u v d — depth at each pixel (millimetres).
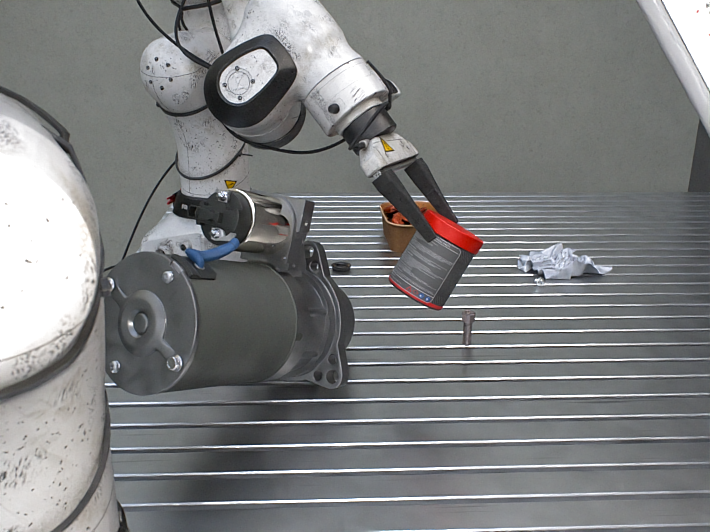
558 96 2157
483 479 702
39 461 344
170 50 1009
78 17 2008
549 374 904
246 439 762
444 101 2142
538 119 2176
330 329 830
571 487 691
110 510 406
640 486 694
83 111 2091
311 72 833
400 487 689
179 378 647
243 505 667
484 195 1759
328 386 838
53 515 362
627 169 2243
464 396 851
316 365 844
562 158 2220
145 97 2088
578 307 1117
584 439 770
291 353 773
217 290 675
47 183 262
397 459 731
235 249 738
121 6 2005
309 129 2146
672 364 933
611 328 1036
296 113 930
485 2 2057
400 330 1022
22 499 347
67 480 363
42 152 279
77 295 272
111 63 2052
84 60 2046
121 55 2047
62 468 358
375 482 696
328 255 1325
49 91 2068
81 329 300
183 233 1163
